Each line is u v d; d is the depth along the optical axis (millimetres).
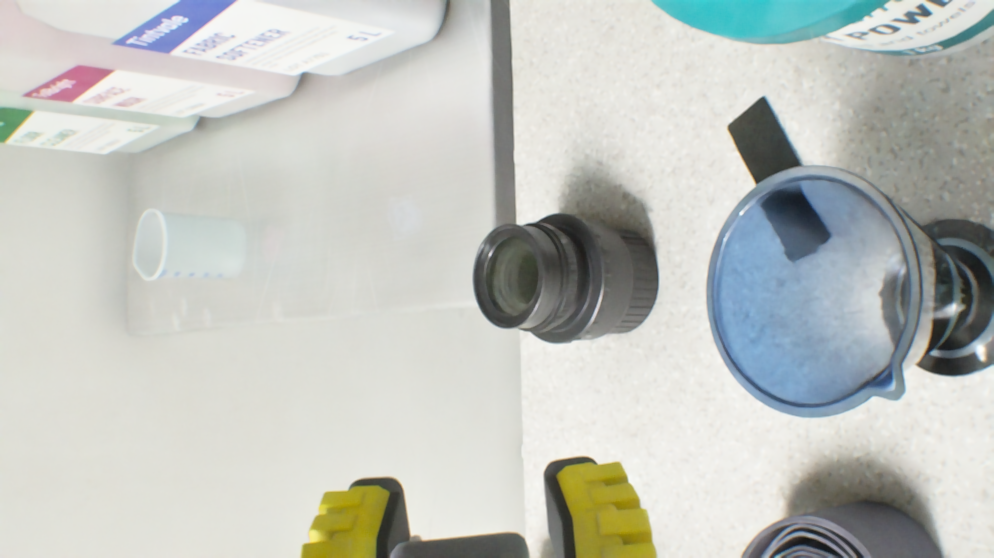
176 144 943
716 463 525
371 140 734
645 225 562
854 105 478
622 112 576
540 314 511
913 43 420
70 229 987
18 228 953
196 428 1061
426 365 1264
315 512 1146
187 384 1058
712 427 528
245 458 1095
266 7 597
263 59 693
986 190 433
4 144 949
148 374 1030
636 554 233
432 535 1250
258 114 843
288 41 659
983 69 435
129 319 1000
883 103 468
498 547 179
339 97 763
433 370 1271
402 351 1242
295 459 1135
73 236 989
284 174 812
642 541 242
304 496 1139
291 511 1126
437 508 1259
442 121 681
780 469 499
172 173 946
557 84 611
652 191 560
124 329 1017
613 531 242
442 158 680
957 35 417
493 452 1324
